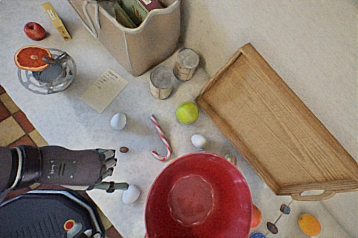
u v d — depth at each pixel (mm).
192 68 659
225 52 621
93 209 1146
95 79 681
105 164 378
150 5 569
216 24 571
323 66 407
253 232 666
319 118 501
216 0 514
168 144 669
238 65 571
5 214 929
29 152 294
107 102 669
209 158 590
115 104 675
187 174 660
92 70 687
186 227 617
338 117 457
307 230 666
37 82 636
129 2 618
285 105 539
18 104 608
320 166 569
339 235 741
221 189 652
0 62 625
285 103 536
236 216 584
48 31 686
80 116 639
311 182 622
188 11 632
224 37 580
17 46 650
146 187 631
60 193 1022
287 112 547
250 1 441
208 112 728
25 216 944
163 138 670
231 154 686
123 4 659
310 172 604
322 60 401
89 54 699
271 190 725
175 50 782
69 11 722
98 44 716
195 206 645
